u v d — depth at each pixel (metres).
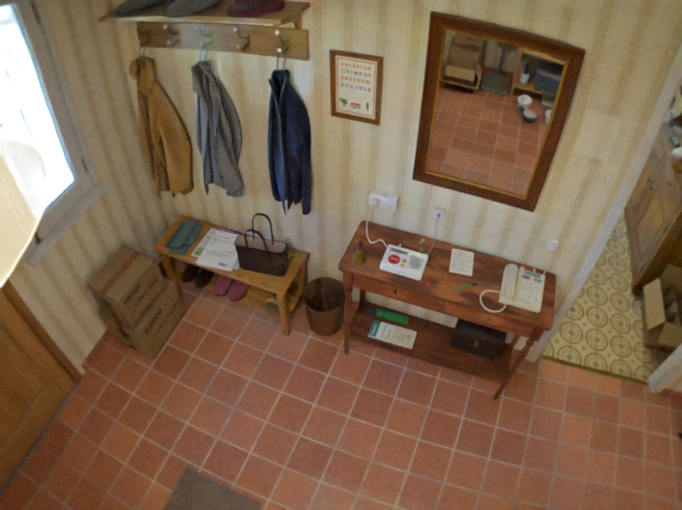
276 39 1.757
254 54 1.844
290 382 2.514
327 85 1.857
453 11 1.444
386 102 1.815
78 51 1.808
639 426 2.228
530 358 2.576
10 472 1.926
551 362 2.589
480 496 2.035
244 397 2.437
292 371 2.564
